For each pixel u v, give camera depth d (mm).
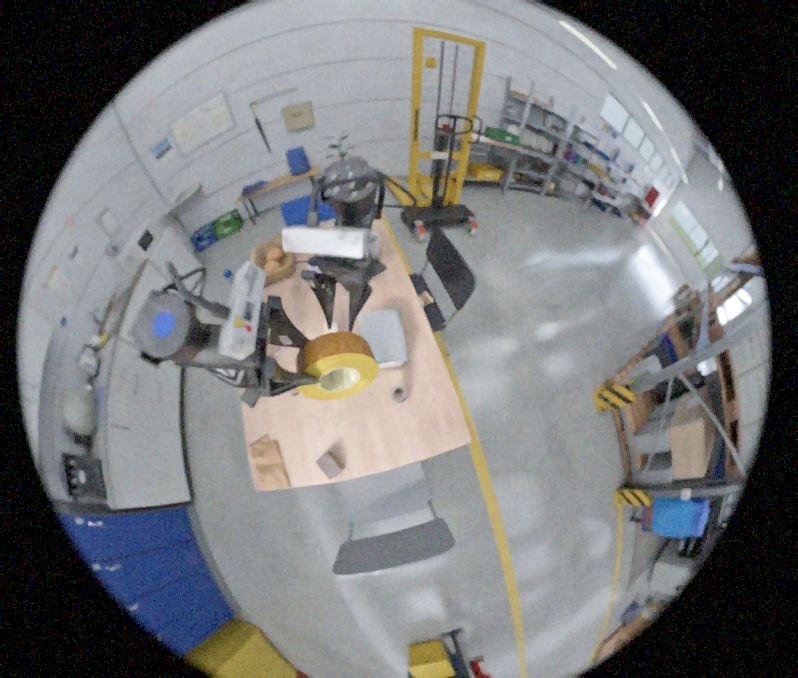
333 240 186
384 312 698
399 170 2486
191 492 998
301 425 621
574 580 622
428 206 1930
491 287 1734
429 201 1961
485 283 1750
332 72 884
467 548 960
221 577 675
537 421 1288
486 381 1416
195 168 1243
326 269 239
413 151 1325
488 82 1086
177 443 1054
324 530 1028
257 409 636
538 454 1193
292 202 1061
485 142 1600
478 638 489
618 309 1697
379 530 1041
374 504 757
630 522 729
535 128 1714
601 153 1450
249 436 598
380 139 1950
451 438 604
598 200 2876
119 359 645
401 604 764
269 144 1527
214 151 1211
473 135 1675
